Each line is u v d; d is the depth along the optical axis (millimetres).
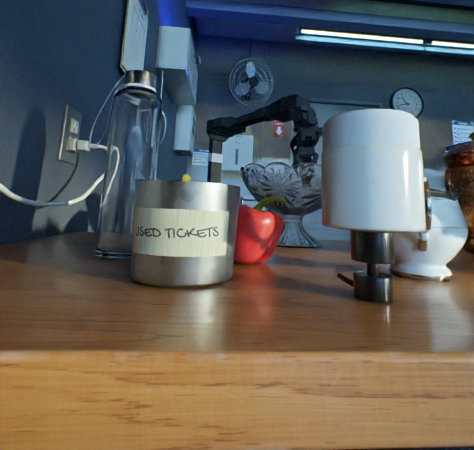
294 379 145
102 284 259
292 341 161
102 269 318
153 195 268
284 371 145
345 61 3219
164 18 1554
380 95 3188
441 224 317
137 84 428
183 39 1444
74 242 522
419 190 236
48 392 135
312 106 3146
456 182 628
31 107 532
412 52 3276
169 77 1516
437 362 153
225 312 202
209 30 3021
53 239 551
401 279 329
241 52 3130
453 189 632
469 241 593
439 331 184
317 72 3168
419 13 2405
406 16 2390
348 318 200
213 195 272
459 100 3261
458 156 616
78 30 681
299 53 3187
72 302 210
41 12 544
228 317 193
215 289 258
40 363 137
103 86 836
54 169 616
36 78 541
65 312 190
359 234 250
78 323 174
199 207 265
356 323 192
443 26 2406
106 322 177
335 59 3212
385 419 146
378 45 2931
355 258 250
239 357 145
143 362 141
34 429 133
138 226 273
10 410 133
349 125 246
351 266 397
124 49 933
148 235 264
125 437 135
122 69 932
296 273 338
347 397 146
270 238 382
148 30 1263
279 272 340
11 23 471
